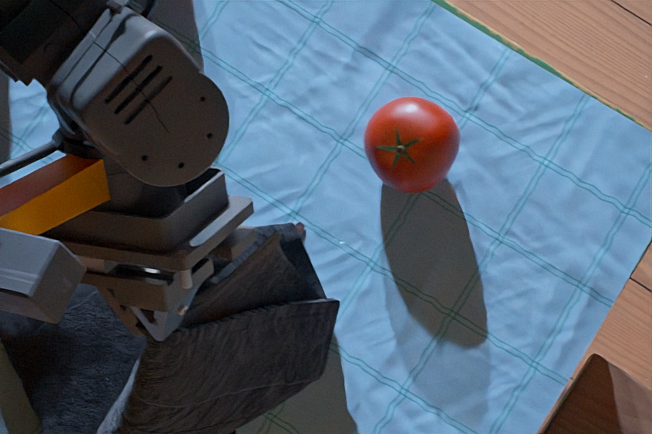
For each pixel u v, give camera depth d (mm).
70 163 802
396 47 1141
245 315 986
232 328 973
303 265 1110
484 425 1104
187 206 815
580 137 1131
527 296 1116
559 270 1119
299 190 1127
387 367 1110
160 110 733
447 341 1112
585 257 1120
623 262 1119
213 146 761
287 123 1134
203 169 763
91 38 728
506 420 1104
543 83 1137
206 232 821
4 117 1135
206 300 888
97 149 782
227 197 848
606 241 1121
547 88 1136
